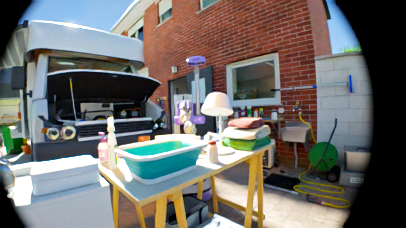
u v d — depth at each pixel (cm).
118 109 287.6
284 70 282.5
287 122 283.7
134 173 65.6
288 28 269.6
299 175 235.3
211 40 397.5
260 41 310.0
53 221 44.4
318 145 218.3
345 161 185.3
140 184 61.2
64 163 56.6
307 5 240.6
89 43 277.9
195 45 437.5
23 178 58.6
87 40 276.2
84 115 246.8
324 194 175.2
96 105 262.9
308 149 261.0
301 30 254.4
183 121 136.3
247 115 341.9
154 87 285.6
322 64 237.3
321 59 237.5
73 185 52.4
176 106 206.2
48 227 43.2
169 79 529.7
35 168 50.2
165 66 541.5
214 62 395.6
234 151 104.7
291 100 277.7
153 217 161.0
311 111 255.1
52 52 363.0
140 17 649.1
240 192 204.6
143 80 258.3
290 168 272.0
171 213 131.5
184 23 463.1
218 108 98.0
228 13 356.3
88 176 55.7
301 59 260.0
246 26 328.2
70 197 48.3
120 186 59.8
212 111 105.3
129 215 164.3
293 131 248.8
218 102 96.0
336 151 215.2
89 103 255.7
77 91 226.8
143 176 60.2
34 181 44.8
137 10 618.4
